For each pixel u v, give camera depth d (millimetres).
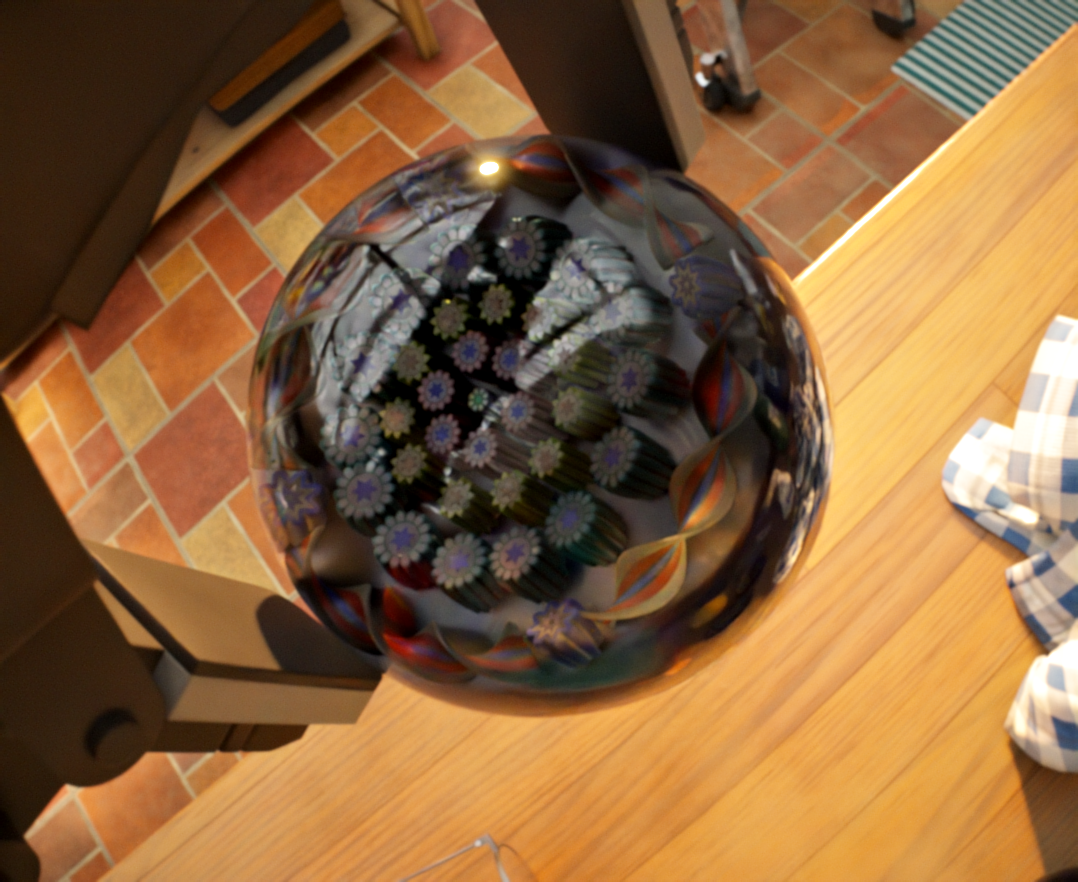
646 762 320
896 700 310
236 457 1462
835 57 1534
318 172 1659
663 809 313
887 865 288
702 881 300
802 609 330
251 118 1617
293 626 101
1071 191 369
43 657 54
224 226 1659
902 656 315
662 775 318
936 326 359
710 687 326
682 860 304
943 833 288
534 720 334
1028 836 279
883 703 311
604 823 315
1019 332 351
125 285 1663
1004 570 318
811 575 334
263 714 83
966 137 390
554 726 332
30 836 1282
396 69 1727
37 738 56
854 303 370
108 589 76
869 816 296
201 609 85
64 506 1503
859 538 335
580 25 86
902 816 294
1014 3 1509
